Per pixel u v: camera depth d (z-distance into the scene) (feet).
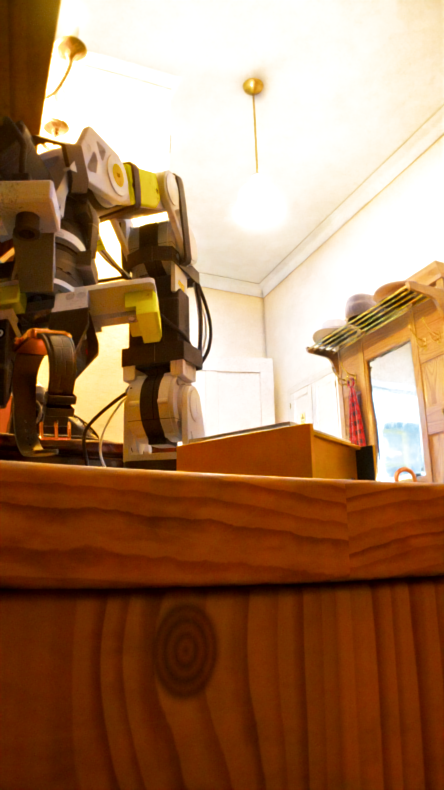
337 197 11.736
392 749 0.496
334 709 0.485
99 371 4.606
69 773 0.391
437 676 0.535
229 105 9.200
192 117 9.475
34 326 1.208
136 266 2.100
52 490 0.418
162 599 0.454
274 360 14.960
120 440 4.522
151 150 5.409
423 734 0.512
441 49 7.961
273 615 0.487
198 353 2.060
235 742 0.444
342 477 1.177
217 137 9.975
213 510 0.464
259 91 8.778
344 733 0.482
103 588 0.421
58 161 1.353
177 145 10.179
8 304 1.155
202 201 11.921
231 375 14.133
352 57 8.175
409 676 0.523
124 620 0.438
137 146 5.358
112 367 4.659
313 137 9.949
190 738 0.431
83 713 0.407
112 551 0.423
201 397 13.879
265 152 10.373
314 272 13.364
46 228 1.124
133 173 1.684
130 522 0.435
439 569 0.539
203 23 7.622
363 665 0.507
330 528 0.502
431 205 9.603
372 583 0.538
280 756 0.455
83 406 4.477
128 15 7.474
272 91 8.886
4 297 1.157
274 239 13.425
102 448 2.594
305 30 7.723
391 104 9.098
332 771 0.468
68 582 0.406
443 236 9.267
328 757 0.470
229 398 13.957
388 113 9.305
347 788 0.469
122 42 7.921
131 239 2.091
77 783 0.392
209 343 2.141
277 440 1.054
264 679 0.468
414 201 10.051
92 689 0.414
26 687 0.397
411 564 0.526
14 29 1.237
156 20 7.564
